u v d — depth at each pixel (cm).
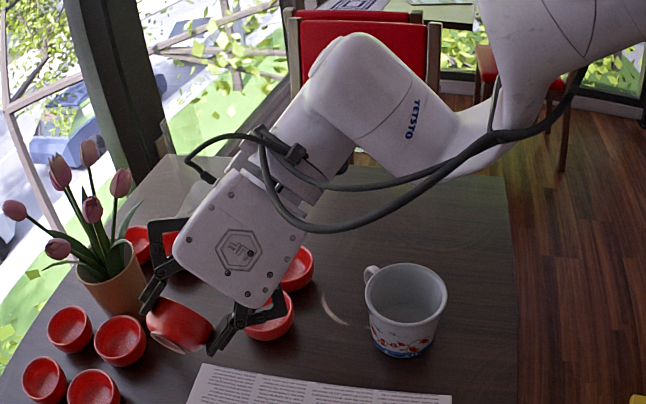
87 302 59.4
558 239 160.6
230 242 38.4
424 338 46.2
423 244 63.3
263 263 39.3
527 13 19.2
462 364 47.3
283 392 46.1
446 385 45.4
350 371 48.4
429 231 65.3
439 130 32.9
